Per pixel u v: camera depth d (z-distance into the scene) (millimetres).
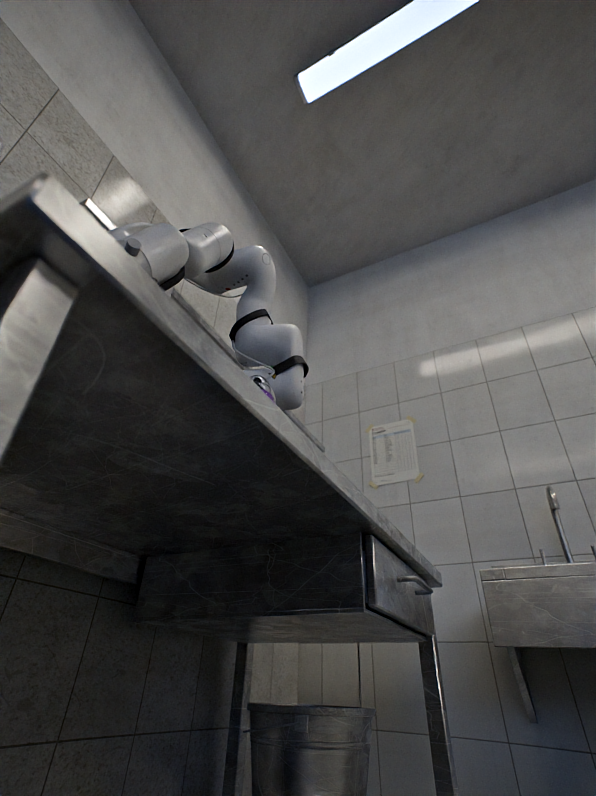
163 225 658
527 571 1117
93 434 538
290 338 955
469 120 2005
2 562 825
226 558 924
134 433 532
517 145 2088
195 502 719
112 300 350
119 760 944
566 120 1998
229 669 1313
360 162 2177
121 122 1480
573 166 2162
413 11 1641
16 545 787
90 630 948
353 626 886
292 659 1636
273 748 871
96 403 479
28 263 309
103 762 912
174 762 1066
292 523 789
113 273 335
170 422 507
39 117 1167
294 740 861
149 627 1088
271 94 1946
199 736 1152
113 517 800
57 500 737
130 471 626
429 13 1641
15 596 831
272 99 1962
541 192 2273
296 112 2002
